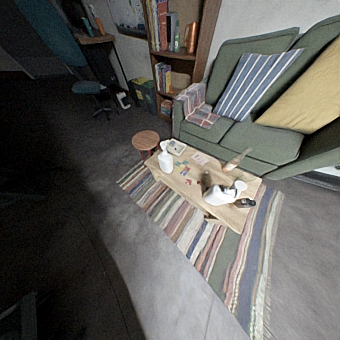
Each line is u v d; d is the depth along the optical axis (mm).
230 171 665
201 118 1023
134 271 740
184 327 626
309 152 690
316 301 677
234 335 616
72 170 1298
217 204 498
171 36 1097
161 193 1041
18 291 773
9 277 814
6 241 930
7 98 2303
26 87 2623
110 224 915
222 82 990
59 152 1489
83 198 1076
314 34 724
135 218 926
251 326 624
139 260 767
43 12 1393
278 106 780
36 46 2835
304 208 914
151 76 1738
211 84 1049
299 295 682
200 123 970
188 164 721
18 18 2655
